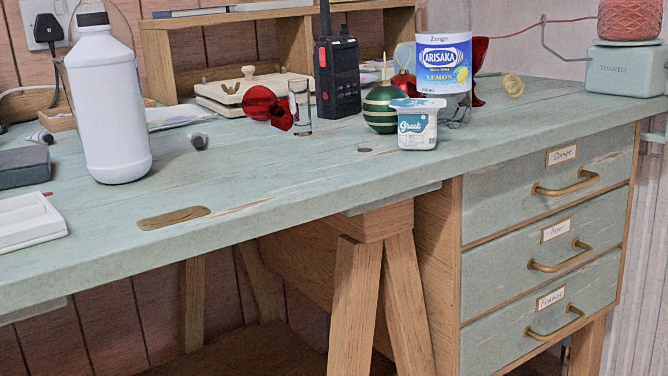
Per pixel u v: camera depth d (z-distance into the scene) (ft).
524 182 2.393
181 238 1.479
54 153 2.429
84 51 1.747
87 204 1.743
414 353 2.417
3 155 2.119
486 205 2.290
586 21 3.620
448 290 2.327
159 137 2.574
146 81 3.616
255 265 4.074
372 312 2.213
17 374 3.685
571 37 3.741
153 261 1.451
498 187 2.304
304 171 1.914
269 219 1.615
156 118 2.857
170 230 1.493
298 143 2.285
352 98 2.697
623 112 2.518
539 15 3.910
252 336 4.083
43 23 3.179
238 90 2.943
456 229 2.223
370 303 2.195
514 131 2.235
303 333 4.982
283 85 3.003
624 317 3.530
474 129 2.308
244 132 2.545
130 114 1.846
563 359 4.129
